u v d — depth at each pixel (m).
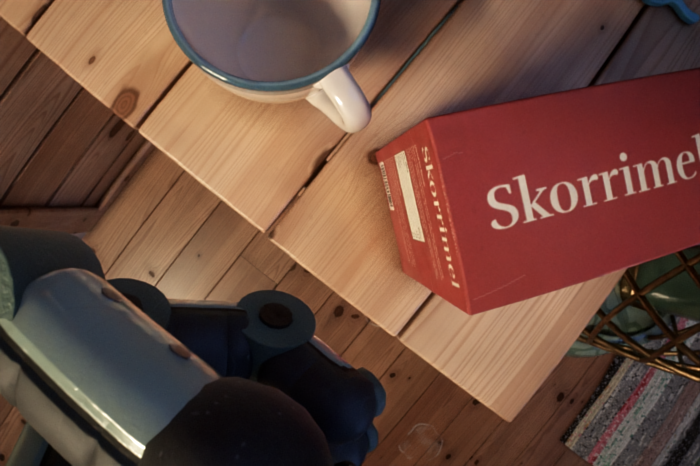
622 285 0.892
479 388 0.319
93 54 0.290
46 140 0.607
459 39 0.310
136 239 0.993
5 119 0.492
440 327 0.315
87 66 0.290
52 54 0.287
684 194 0.194
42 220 0.729
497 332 0.319
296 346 0.071
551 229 0.189
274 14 0.292
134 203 0.991
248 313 0.074
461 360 0.317
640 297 0.570
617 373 1.095
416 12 0.307
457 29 0.310
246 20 0.286
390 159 0.265
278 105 0.302
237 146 0.300
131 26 0.292
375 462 1.053
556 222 0.189
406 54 0.308
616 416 1.099
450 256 0.195
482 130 0.185
